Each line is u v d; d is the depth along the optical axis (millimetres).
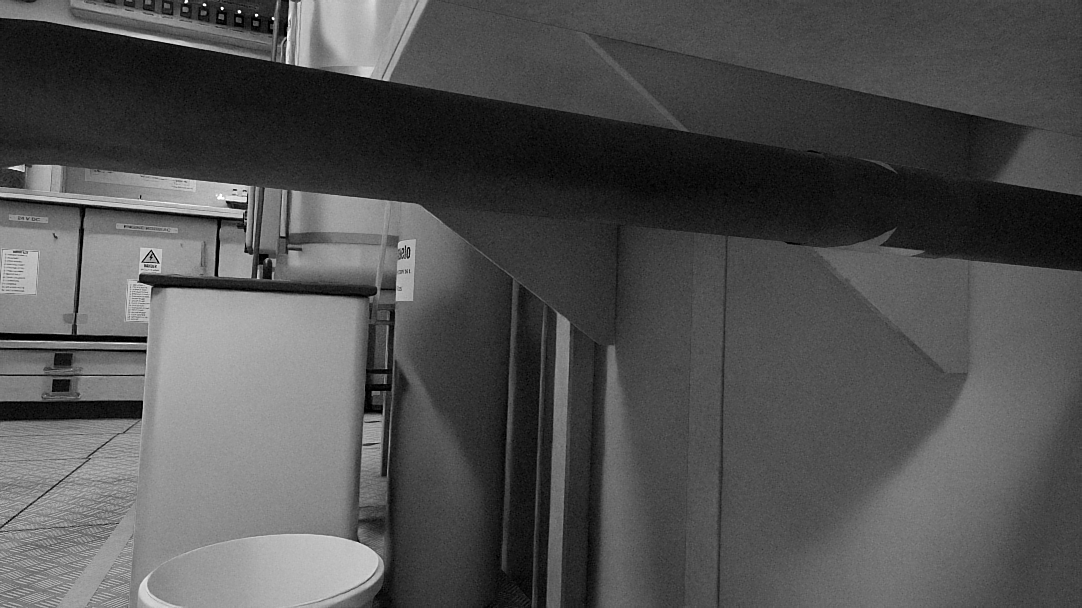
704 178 154
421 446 1068
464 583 1066
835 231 173
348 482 920
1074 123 296
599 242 914
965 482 455
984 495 443
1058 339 407
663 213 156
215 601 756
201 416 854
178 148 118
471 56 461
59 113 110
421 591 1055
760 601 632
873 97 429
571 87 512
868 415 530
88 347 2899
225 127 118
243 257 3203
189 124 116
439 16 403
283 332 892
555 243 890
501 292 1120
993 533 437
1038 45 221
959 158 457
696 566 721
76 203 2908
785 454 611
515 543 1240
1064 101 270
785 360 617
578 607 957
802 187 165
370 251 1288
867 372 532
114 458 2177
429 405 1068
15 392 2823
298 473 894
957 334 451
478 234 851
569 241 898
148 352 848
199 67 118
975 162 460
